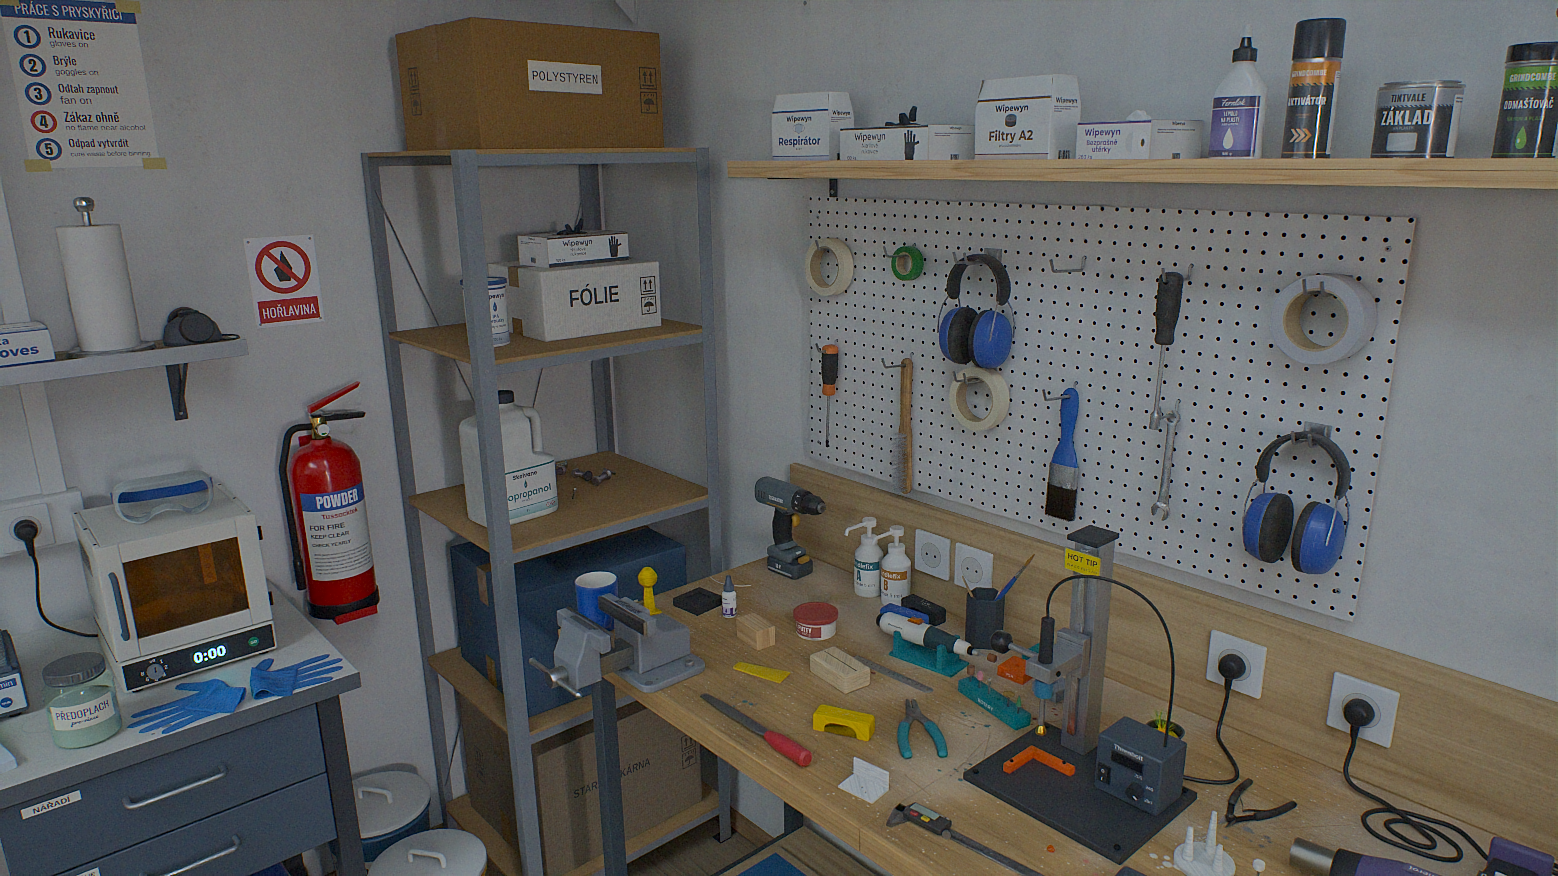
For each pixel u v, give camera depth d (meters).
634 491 2.442
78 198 1.803
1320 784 1.411
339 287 2.244
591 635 1.621
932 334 1.857
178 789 1.609
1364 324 1.255
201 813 1.674
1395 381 1.311
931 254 1.823
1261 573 1.472
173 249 2.015
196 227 2.035
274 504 2.241
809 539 2.236
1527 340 1.194
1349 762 1.398
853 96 1.923
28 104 1.815
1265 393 1.418
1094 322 1.601
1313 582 1.417
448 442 2.488
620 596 2.354
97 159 1.900
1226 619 1.527
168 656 1.745
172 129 1.974
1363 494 1.345
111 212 1.934
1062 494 1.674
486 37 1.902
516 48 1.948
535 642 2.231
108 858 1.591
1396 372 1.308
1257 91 1.263
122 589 1.679
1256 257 1.392
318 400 2.175
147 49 1.921
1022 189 1.682
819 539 2.210
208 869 1.699
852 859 2.311
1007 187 1.703
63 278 1.903
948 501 1.938
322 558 2.183
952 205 1.767
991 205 1.706
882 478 2.027
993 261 1.675
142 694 1.729
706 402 2.350
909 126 1.626
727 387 2.396
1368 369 1.311
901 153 1.650
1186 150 1.378
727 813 2.669
